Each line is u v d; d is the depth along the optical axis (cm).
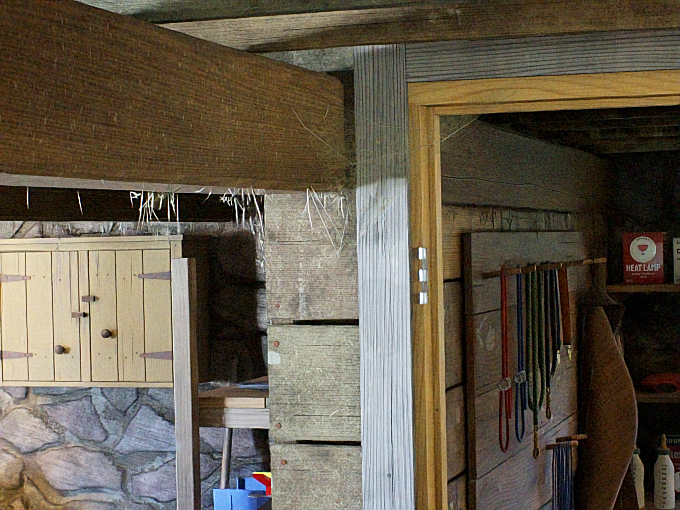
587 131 458.9
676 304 562.1
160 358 590.7
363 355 258.9
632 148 534.2
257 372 610.4
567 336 442.5
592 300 480.5
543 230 445.3
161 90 190.8
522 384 375.5
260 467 609.6
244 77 217.6
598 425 474.0
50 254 603.9
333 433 262.6
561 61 248.5
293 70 237.5
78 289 600.8
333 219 262.1
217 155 207.6
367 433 258.9
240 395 323.8
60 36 166.3
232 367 606.3
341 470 262.5
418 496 258.2
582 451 477.2
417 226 257.6
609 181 555.4
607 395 475.0
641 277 533.9
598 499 474.5
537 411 389.3
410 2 185.7
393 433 257.6
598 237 546.4
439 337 261.8
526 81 251.9
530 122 385.5
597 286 482.7
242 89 216.8
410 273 256.7
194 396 320.0
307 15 231.0
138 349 593.6
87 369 600.0
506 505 378.8
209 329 611.9
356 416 261.3
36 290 605.9
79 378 601.1
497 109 258.1
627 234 535.0
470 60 252.8
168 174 192.8
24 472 641.2
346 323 272.4
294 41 231.7
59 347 599.8
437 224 261.9
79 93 170.3
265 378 362.8
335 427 262.5
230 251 610.7
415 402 258.2
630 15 216.8
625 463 473.1
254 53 237.2
